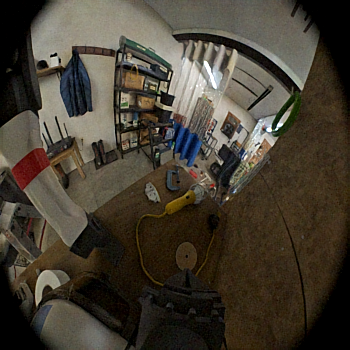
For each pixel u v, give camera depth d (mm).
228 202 546
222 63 803
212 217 365
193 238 309
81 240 79
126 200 307
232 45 450
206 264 247
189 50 908
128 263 179
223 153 1965
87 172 1029
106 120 1127
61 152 457
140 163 1698
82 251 73
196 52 852
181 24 516
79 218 80
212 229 363
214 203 484
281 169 154
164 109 1332
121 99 940
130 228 251
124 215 269
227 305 89
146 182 402
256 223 199
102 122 1076
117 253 177
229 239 303
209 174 2471
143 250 224
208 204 461
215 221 349
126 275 154
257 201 250
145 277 172
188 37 730
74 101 425
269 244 103
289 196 90
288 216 75
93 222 118
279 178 156
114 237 201
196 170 2314
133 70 928
